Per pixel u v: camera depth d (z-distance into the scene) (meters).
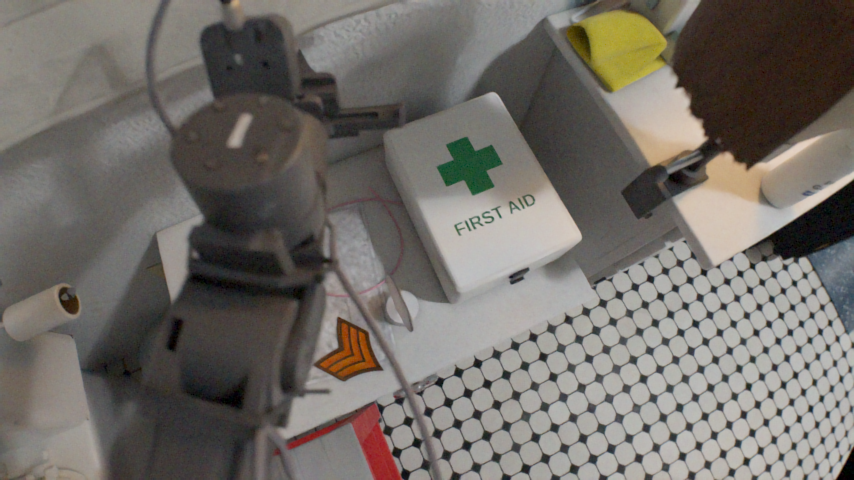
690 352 1.193
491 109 0.632
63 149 0.438
